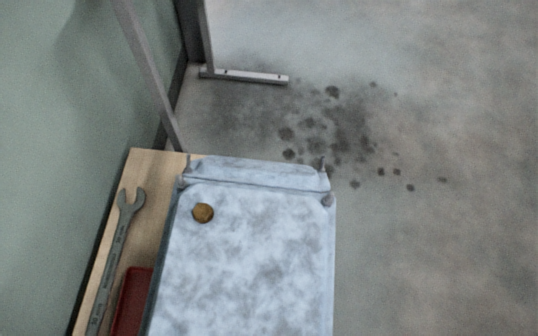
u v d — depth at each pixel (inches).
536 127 58.38
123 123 39.68
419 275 47.55
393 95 60.91
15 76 22.69
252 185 23.27
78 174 31.49
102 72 33.68
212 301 18.35
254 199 20.89
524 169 54.88
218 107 59.29
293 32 67.22
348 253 48.77
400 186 53.33
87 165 32.88
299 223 20.28
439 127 58.13
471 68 63.89
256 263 19.25
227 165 24.58
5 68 21.81
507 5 71.39
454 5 71.24
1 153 22.25
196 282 18.76
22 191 24.52
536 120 59.00
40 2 24.21
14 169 23.52
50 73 26.08
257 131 57.30
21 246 25.05
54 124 27.25
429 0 71.81
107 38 33.86
